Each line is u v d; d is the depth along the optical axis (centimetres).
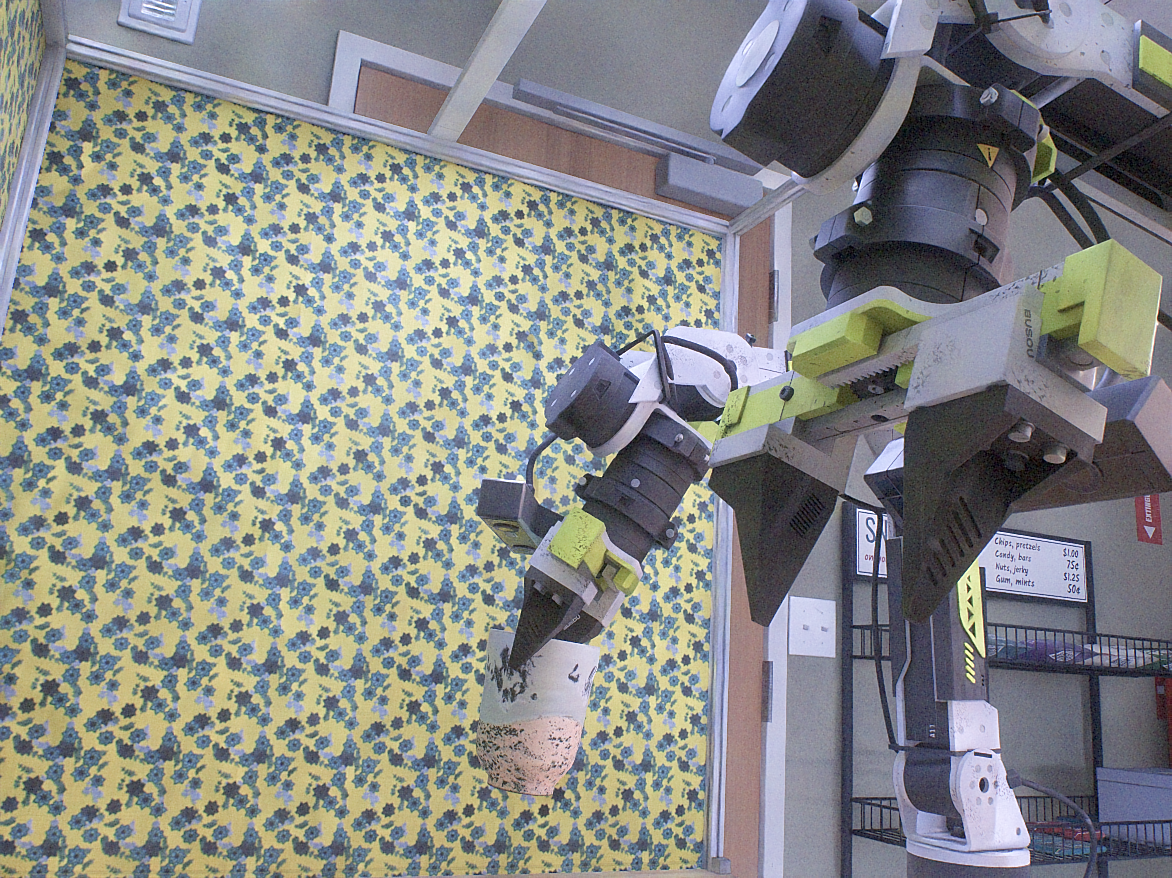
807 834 180.3
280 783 102.5
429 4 179.3
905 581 27.1
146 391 104.4
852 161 33.2
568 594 58.0
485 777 112.1
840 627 193.0
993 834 72.9
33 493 97.8
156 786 97.4
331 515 110.4
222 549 104.7
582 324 129.5
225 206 112.1
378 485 113.4
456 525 116.6
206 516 104.6
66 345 101.9
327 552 109.4
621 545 63.9
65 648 96.4
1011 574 211.7
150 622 100.2
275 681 104.3
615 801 118.3
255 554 106.0
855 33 31.7
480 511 62.0
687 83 203.0
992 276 31.8
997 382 25.3
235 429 107.7
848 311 31.7
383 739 108.0
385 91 171.8
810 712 185.9
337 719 106.3
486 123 179.7
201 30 159.1
